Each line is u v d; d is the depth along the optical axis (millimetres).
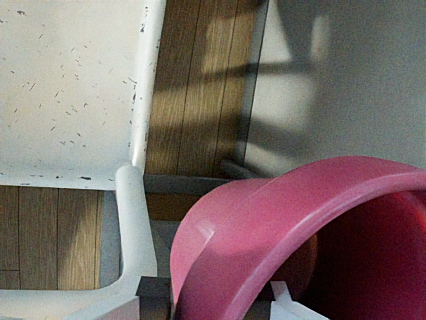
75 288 1164
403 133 681
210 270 135
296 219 127
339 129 834
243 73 1238
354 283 253
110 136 398
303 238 124
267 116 1112
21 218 1049
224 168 1244
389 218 213
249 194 184
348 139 807
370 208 216
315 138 907
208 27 1156
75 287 1163
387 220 216
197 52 1162
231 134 1270
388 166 149
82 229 1136
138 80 392
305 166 157
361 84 778
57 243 1112
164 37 1110
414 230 206
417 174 143
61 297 264
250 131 1202
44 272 1111
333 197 130
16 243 1056
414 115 660
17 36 333
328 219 127
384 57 724
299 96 973
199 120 1215
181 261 194
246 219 140
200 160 1247
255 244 128
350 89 807
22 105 352
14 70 340
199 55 1166
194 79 1178
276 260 122
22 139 359
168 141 1190
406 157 673
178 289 184
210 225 183
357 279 252
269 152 1093
